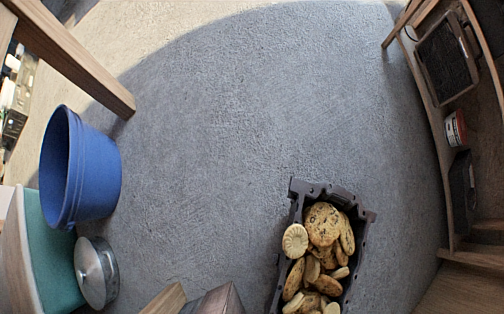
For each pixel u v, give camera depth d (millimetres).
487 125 222
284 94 549
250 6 585
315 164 530
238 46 566
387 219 513
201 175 526
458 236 381
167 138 536
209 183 524
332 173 528
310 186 393
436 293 403
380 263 499
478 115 263
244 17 579
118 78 560
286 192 523
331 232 369
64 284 332
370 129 543
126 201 516
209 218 515
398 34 459
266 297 494
